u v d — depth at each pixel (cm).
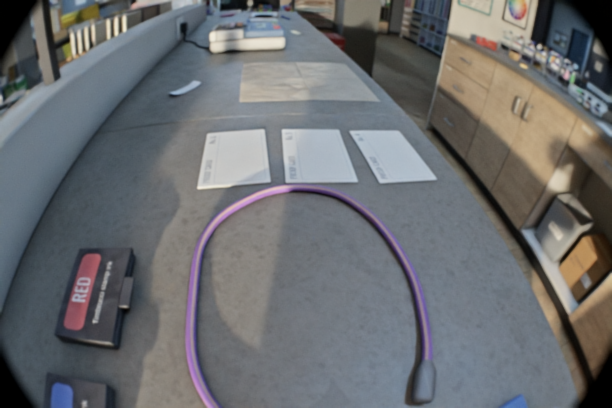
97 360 16.4
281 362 18.7
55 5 411.0
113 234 25.8
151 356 17.7
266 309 21.7
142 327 19.3
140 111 46.5
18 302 17.8
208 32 105.4
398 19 630.1
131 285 20.4
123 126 42.4
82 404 12.5
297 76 59.0
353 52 298.8
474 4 163.8
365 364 18.7
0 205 18.3
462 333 20.3
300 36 96.0
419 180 34.4
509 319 20.8
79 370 15.4
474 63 163.4
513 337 19.5
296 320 21.2
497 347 19.0
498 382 16.7
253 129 41.4
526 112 123.8
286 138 39.5
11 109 25.6
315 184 32.9
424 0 491.1
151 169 33.8
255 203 30.2
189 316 19.8
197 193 30.9
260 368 18.2
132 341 18.3
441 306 22.2
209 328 20.1
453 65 187.5
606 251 95.2
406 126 45.3
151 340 18.7
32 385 12.8
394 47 512.7
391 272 24.8
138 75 57.9
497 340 19.4
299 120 44.0
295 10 314.6
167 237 26.2
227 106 47.2
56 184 29.8
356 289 23.4
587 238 102.2
